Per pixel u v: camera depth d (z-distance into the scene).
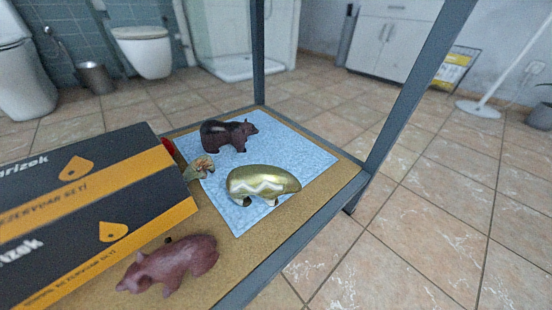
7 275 0.214
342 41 2.182
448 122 1.310
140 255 0.275
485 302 0.487
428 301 0.487
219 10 2.008
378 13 1.688
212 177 0.492
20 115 1.071
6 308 0.230
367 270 0.544
